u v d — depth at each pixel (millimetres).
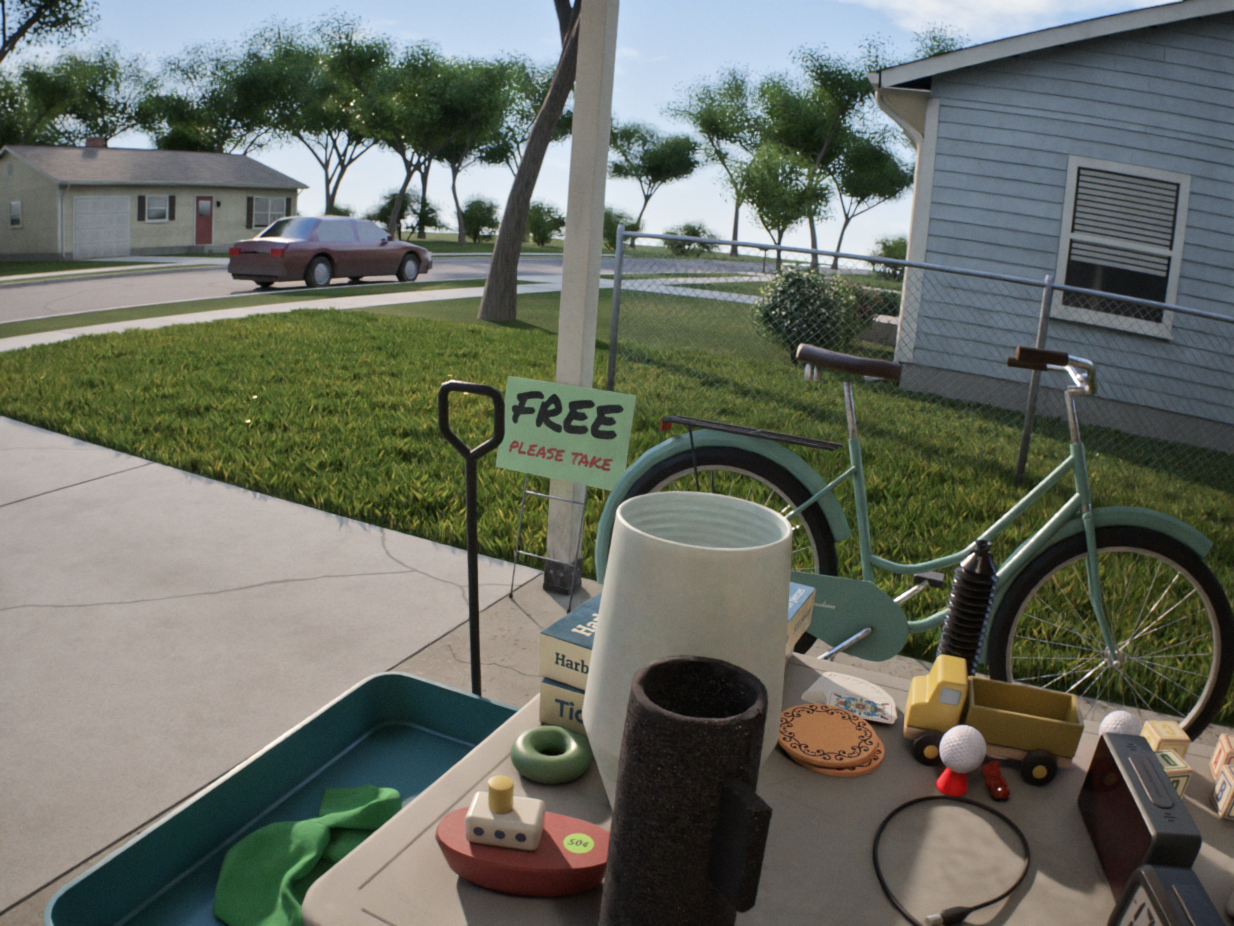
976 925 551
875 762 752
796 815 681
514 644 2516
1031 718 718
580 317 2622
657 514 642
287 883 1110
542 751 737
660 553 541
